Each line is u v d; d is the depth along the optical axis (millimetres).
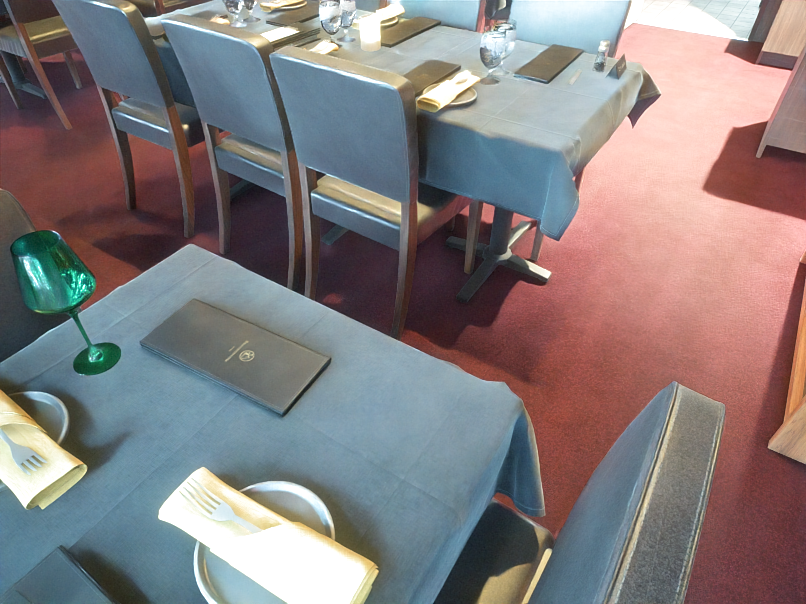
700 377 1861
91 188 2757
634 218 2580
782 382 1847
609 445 1661
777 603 1333
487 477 782
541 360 1915
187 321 952
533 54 2029
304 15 2347
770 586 1362
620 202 2684
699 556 1416
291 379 857
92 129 3257
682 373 1874
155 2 3508
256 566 620
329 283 2218
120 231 2480
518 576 916
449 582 906
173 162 2962
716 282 2235
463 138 1601
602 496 618
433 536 687
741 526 1475
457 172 1682
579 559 560
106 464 760
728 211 2629
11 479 711
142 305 1001
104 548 674
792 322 2063
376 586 643
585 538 585
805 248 2411
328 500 722
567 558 608
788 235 2484
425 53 2031
